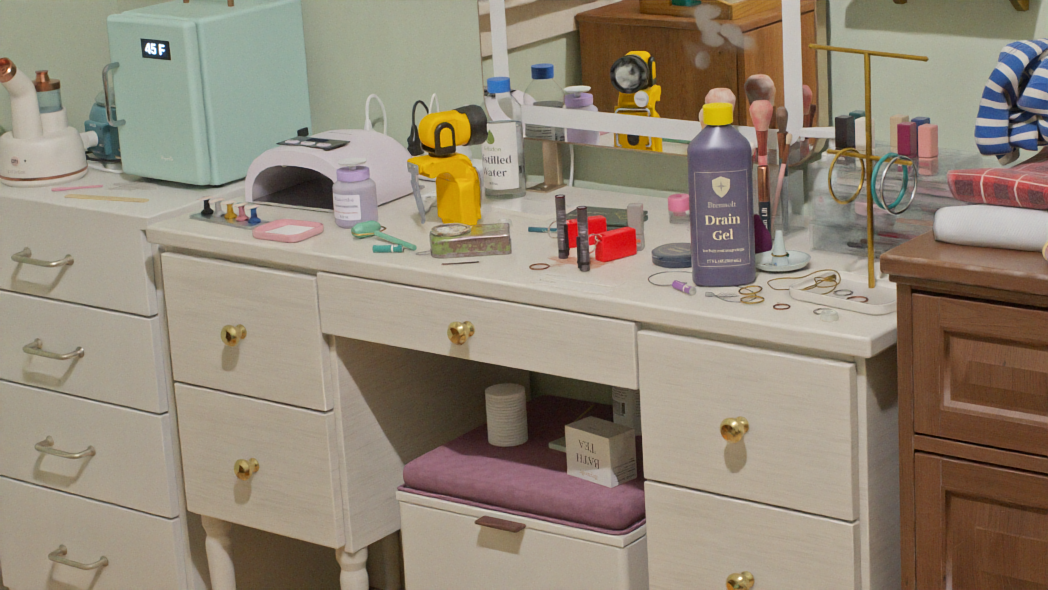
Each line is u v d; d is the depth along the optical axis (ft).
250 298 11.029
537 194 11.504
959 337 8.772
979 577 8.972
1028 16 9.997
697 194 9.687
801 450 9.333
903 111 10.479
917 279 8.766
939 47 10.290
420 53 12.106
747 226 9.720
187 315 11.326
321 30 12.484
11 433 12.612
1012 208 8.808
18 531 12.796
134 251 11.639
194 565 12.109
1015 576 8.864
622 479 10.425
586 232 10.076
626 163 11.485
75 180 12.375
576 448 10.494
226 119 11.953
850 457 9.202
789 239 10.442
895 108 10.500
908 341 8.888
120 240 11.681
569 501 10.328
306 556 12.786
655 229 10.740
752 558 9.620
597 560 10.290
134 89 12.019
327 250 10.719
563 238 10.308
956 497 8.959
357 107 12.468
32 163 12.224
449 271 10.261
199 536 12.111
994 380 8.703
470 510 10.645
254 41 12.033
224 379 11.282
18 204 12.088
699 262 9.769
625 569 10.236
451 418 11.613
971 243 8.815
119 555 12.320
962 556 9.003
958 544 9.005
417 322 10.419
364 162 11.043
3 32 12.767
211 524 11.732
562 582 10.440
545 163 11.626
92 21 13.256
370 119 12.434
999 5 10.065
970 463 8.857
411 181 10.827
